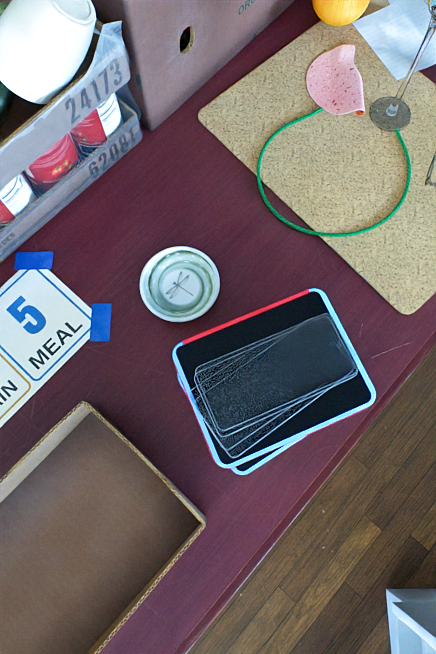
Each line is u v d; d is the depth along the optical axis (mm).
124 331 577
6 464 536
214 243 608
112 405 553
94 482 527
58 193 588
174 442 541
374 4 706
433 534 1222
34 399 556
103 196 627
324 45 688
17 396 556
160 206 623
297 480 529
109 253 605
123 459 533
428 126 649
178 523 515
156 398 555
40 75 450
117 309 585
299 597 1186
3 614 492
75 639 486
